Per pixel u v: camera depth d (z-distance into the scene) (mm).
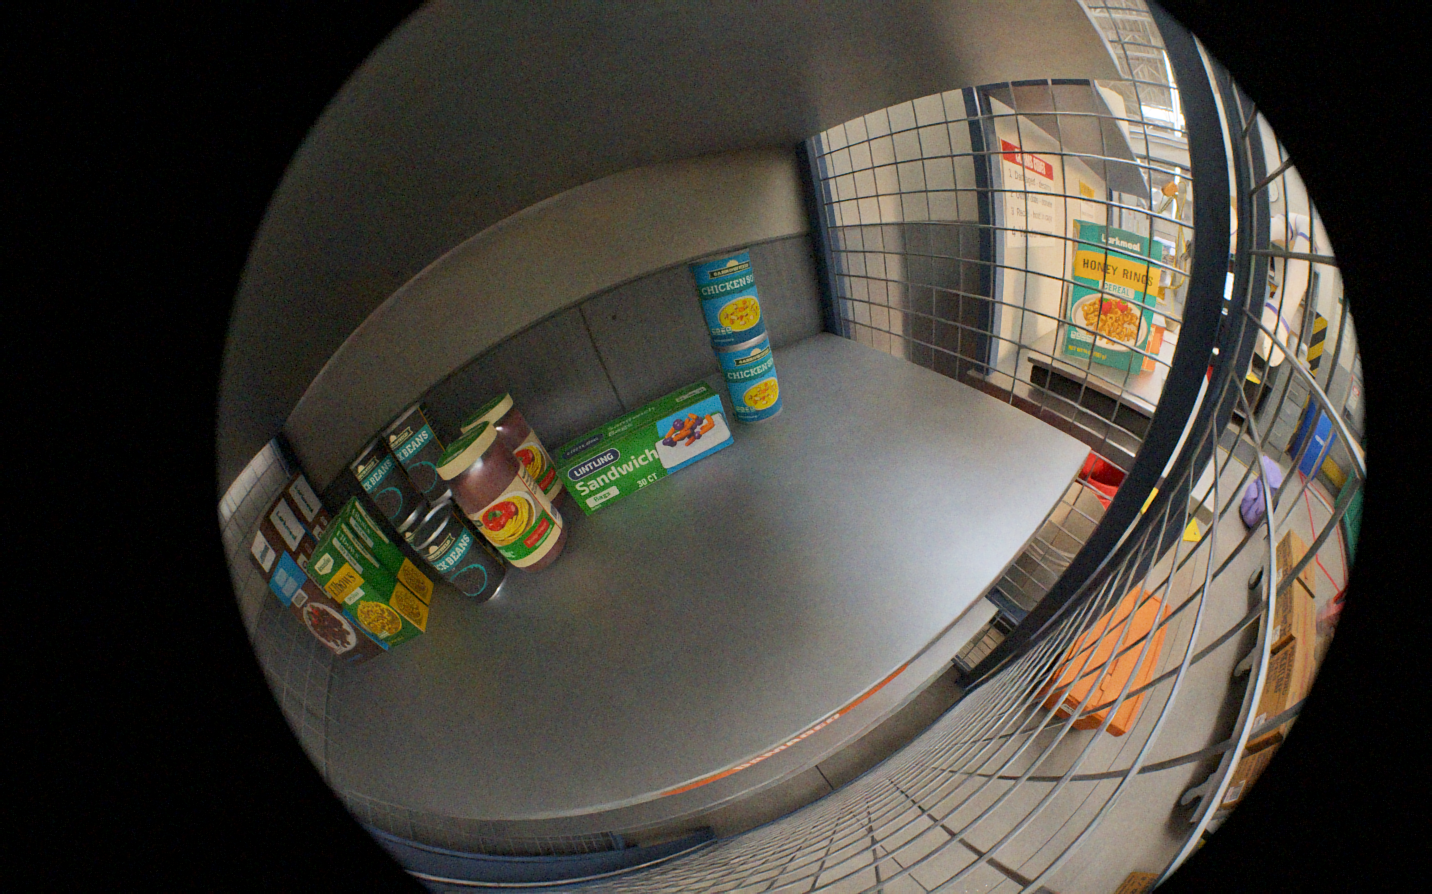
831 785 651
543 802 96
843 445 382
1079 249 392
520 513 256
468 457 206
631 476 366
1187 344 145
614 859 208
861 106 278
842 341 644
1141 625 535
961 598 211
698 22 81
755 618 233
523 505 261
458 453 204
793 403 478
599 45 72
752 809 601
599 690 187
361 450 261
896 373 501
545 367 460
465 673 178
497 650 208
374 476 178
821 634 214
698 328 579
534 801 93
